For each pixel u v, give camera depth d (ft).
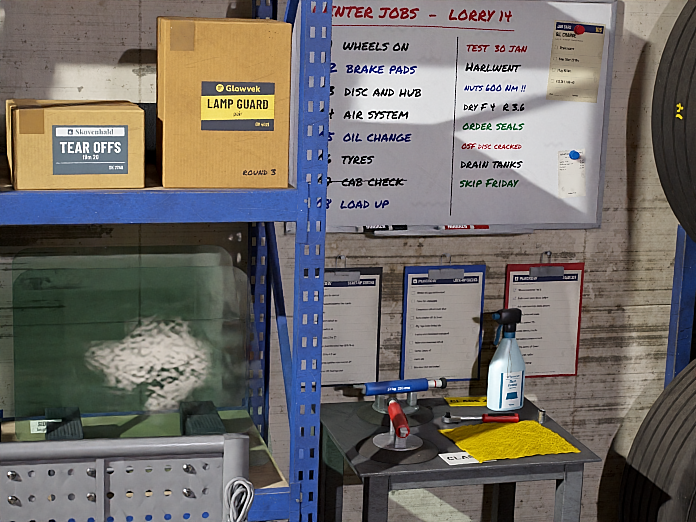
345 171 11.205
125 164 8.787
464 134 11.405
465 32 11.219
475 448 10.489
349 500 11.897
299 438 9.346
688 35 10.920
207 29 8.734
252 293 11.086
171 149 8.849
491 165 11.526
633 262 12.129
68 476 6.900
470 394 11.983
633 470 11.867
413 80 11.191
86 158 8.702
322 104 11.036
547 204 11.736
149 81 10.692
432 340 11.732
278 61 8.871
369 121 11.168
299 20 10.842
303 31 8.812
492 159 11.517
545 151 11.627
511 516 11.929
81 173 8.712
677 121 10.898
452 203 11.508
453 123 11.359
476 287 11.735
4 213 8.512
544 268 11.824
